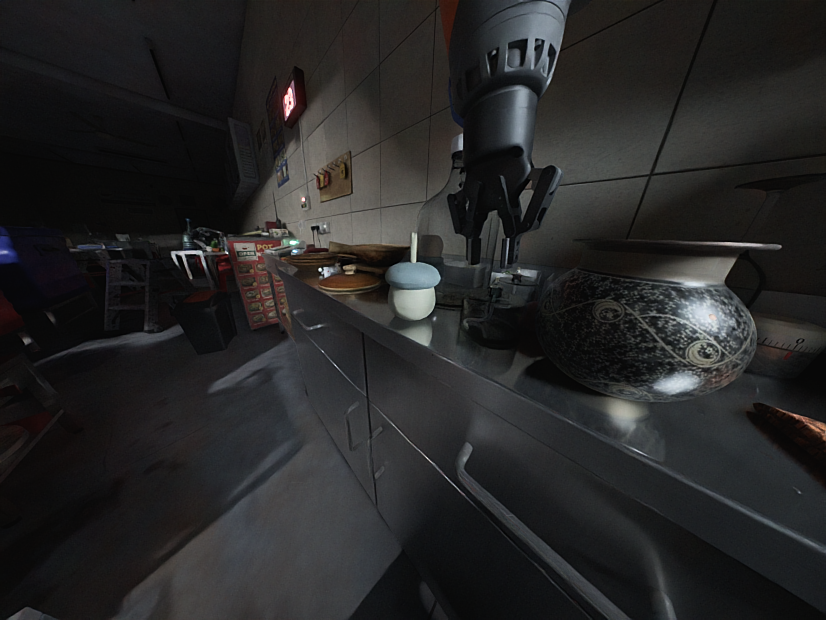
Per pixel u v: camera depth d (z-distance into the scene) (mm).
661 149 331
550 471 157
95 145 4183
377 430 384
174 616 428
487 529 231
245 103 2394
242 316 2222
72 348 1462
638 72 326
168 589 464
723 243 91
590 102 378
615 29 332
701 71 283
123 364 1311
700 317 99
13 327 1270
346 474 753
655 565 118
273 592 473
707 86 283
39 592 441
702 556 101
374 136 850
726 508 86
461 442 229
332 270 611
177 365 1335
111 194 5795
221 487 684
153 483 678
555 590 179
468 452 211
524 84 154
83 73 2289
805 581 74
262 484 702
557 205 459
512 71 143
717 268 102
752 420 127
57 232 1843
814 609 78
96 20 1709
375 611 453
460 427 224
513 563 212
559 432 137
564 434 135
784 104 246
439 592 390
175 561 509
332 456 817
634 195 367
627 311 116
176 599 451
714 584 100
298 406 1063
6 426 676
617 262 129
